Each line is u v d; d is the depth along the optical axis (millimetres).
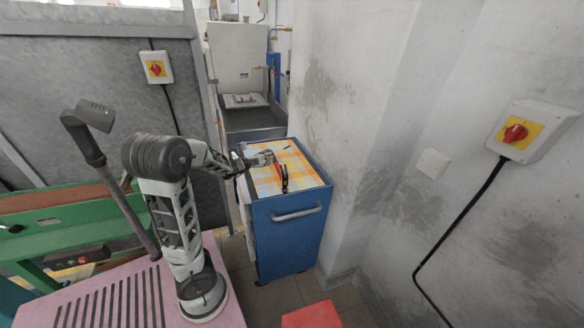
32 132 947
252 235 1118
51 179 1086
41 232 895
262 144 1307
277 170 991
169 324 763
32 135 953
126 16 834
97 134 1038
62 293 831
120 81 947
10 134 925
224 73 2384
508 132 494
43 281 937
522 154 497
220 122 1671
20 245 845
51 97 899
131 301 819
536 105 468
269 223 999
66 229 916
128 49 893
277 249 1157
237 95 2285
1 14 728
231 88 2503
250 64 2421
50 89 883
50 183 1095
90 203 893
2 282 1118
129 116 1039
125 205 753
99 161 639
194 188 1415
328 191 1009
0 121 889
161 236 582
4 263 800
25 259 875
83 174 1124
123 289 853
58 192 907
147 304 813
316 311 589
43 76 853
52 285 978
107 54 880
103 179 671
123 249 1514
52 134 976
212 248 1021
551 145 486
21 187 1060
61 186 928
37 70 838
